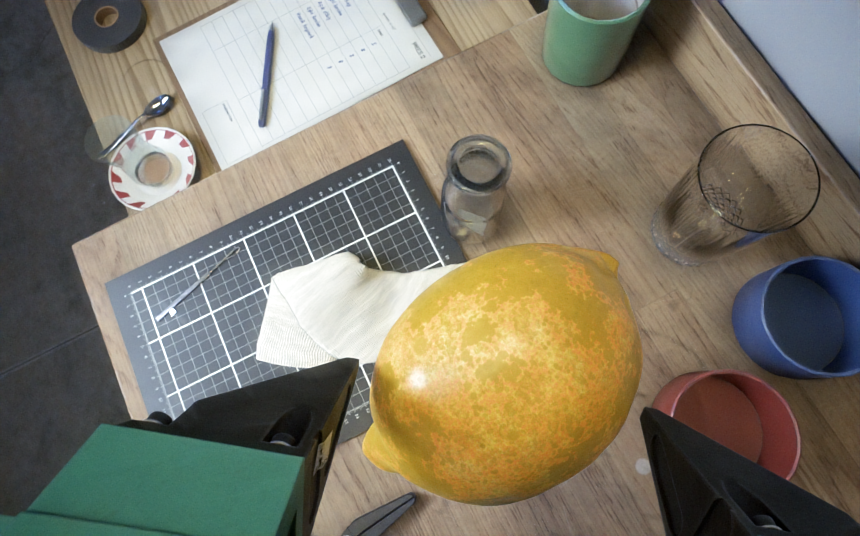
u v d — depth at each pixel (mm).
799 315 449
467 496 159
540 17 536
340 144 515
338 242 488
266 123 656
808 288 454
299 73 670
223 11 699
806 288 454
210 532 95
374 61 667
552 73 513
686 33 476
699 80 490
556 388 146
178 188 634
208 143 655
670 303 461
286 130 652
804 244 466
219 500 100
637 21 436
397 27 677
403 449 161
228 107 664
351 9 688
